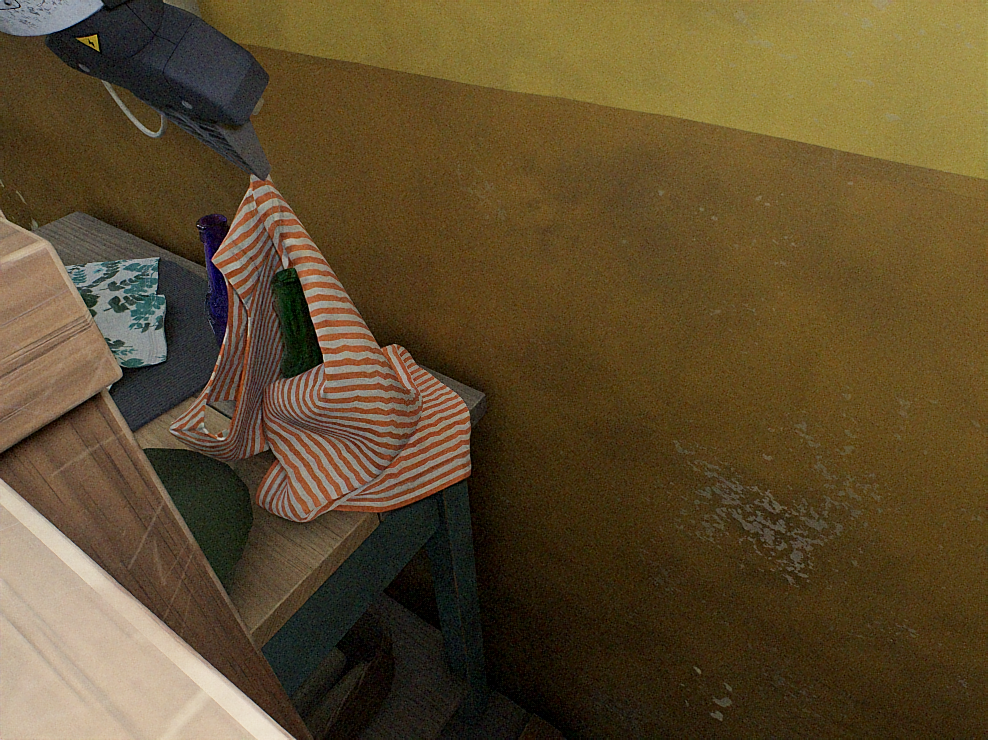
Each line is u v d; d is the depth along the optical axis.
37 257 0.138
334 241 0.708
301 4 0.542
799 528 0.554
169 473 0.542
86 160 0.951
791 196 0.401
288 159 0.672
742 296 0.460
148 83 0.343
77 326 0.150
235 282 0.493
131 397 0.689
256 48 0.604
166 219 0.910
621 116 0.435
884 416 0.450
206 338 0.762
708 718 0.831
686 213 0.448
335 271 0.740
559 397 0.639
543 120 0.472
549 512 0.769
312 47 0.562
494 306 0.618
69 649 0.059
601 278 0.524
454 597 0.879
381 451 0.549
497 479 0.795
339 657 1.039
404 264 0.660
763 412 0.507
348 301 0.515
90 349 0.154
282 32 0.573
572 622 0.897
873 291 0.405
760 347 0.475
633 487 0.652
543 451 0.706
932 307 0.391
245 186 0.747
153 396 0.689
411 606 1.245
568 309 0.564
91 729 0.054
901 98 0.341
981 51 0.312
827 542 0.545
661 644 0.794
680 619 0.738
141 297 0.796
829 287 0.420
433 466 0.617
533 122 0.478
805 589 0.593
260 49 0.601
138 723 0.054
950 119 0.334
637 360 0.552
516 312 0.605
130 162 0.875
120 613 0.062
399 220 0.626
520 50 0.451
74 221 1.007
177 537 0.248
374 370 0.520
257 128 0.672
